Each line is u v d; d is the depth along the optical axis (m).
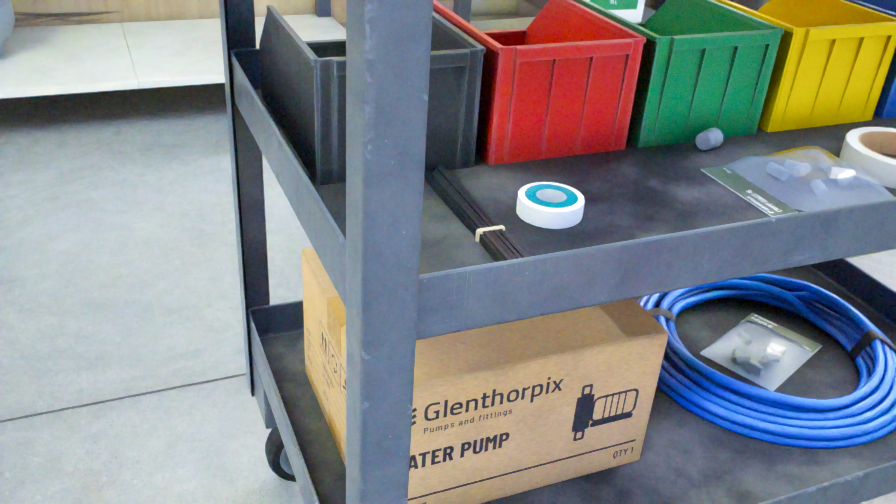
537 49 0.729
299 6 2.583
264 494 1.106
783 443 0.945
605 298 0.590
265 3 2.539
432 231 0.660
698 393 0.988
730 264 0.623
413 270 0.509
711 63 0.816
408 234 0.495
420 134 0.466
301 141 0.746
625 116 0.807
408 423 0.570
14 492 1.084
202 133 2.106
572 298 0.578
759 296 1.196
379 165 0.466
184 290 1.503
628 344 0.815
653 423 0.967
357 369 0.543
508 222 0.681
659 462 0.913
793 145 0.862
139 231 1.672
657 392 1.016
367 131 0.454
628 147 0.831
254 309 1.040
